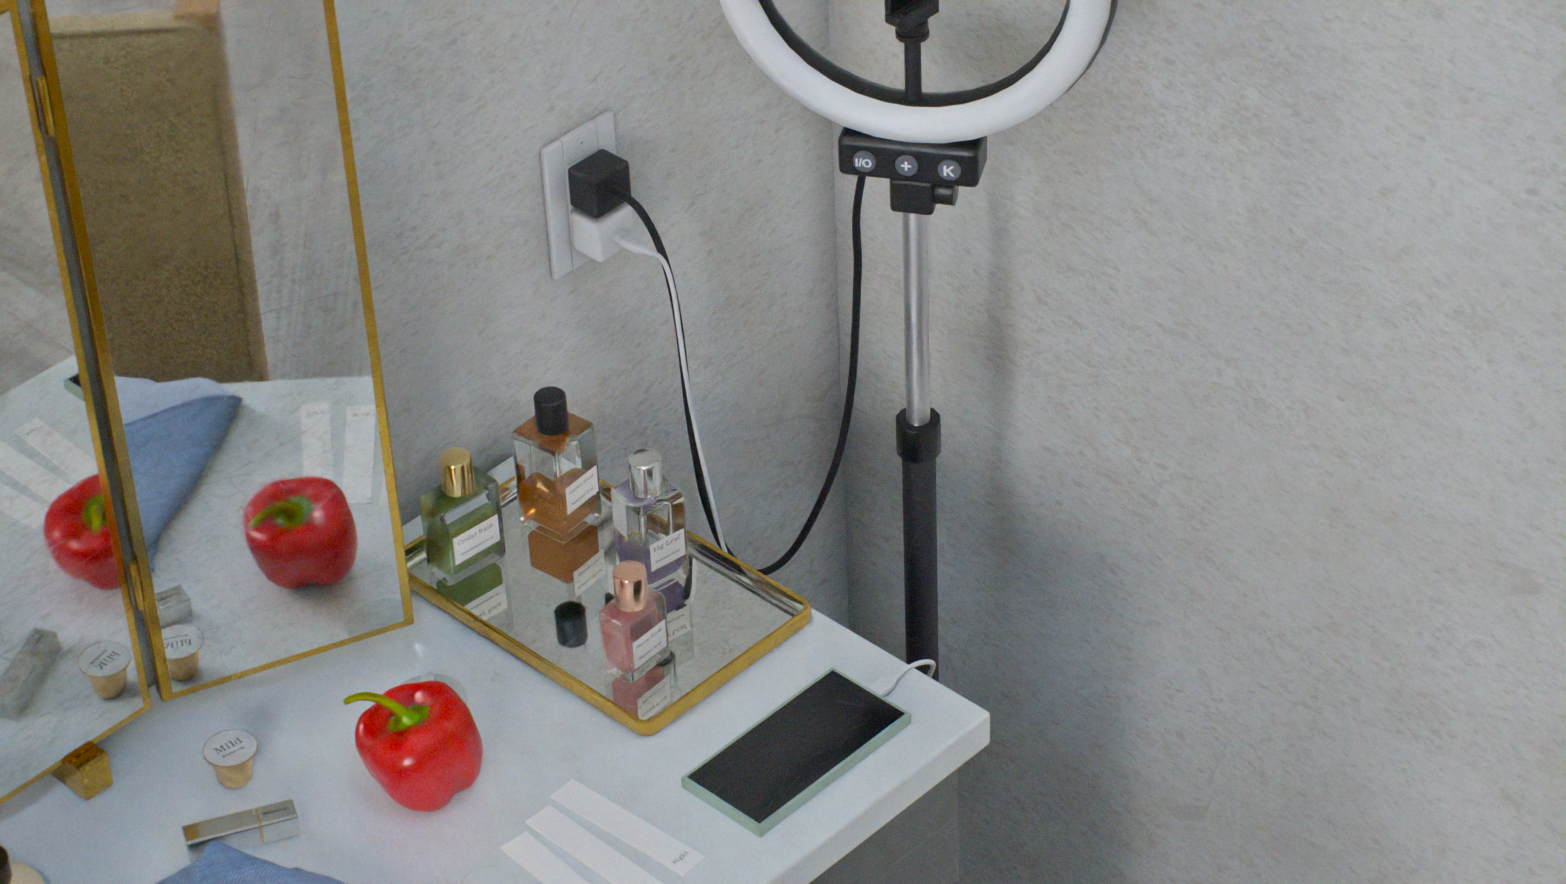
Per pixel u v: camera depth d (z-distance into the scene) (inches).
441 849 95.33
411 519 106.41
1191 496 109.97
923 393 105.05
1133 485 111.67
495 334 105.78
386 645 101.84
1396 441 102.48
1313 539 106.96
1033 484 115.18
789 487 120.17
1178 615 113.14
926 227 101.73
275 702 100.11
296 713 99.73
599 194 104.27
